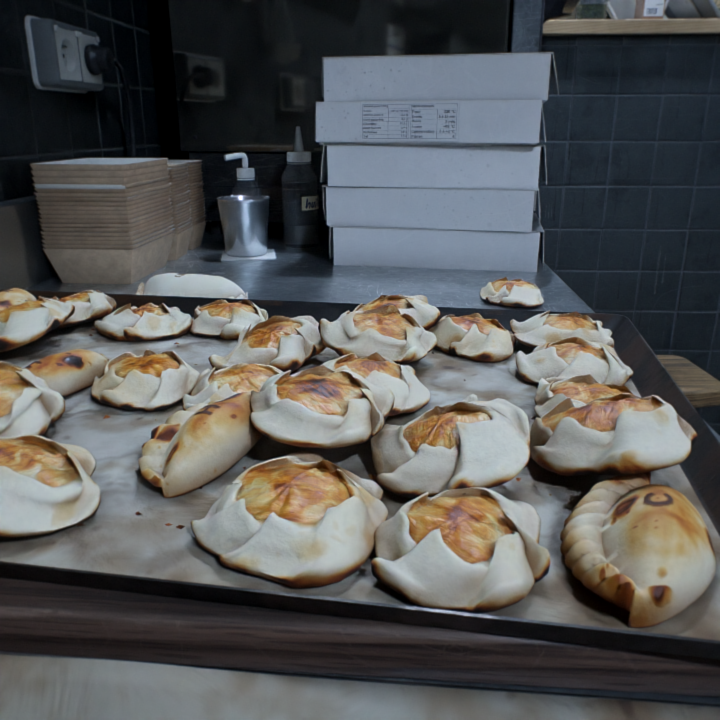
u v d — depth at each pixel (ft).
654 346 5.710
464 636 0.795
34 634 0.841
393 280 2.916
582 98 5.125
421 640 0.798
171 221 3.204
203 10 3.675
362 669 0.818
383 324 1.588
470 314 1.955
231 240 3.363
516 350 1.751
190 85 3.815
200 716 0.721
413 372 1.501
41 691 0.744
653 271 5.513
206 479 1.080
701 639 0.703
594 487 1.007
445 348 1.719
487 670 0.804
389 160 3.045
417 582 0.814
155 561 0.909
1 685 0.755
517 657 0.795
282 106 3.759
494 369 1.616
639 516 0.886
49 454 1.069
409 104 2.935
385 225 3.147
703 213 5.345
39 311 1.711
